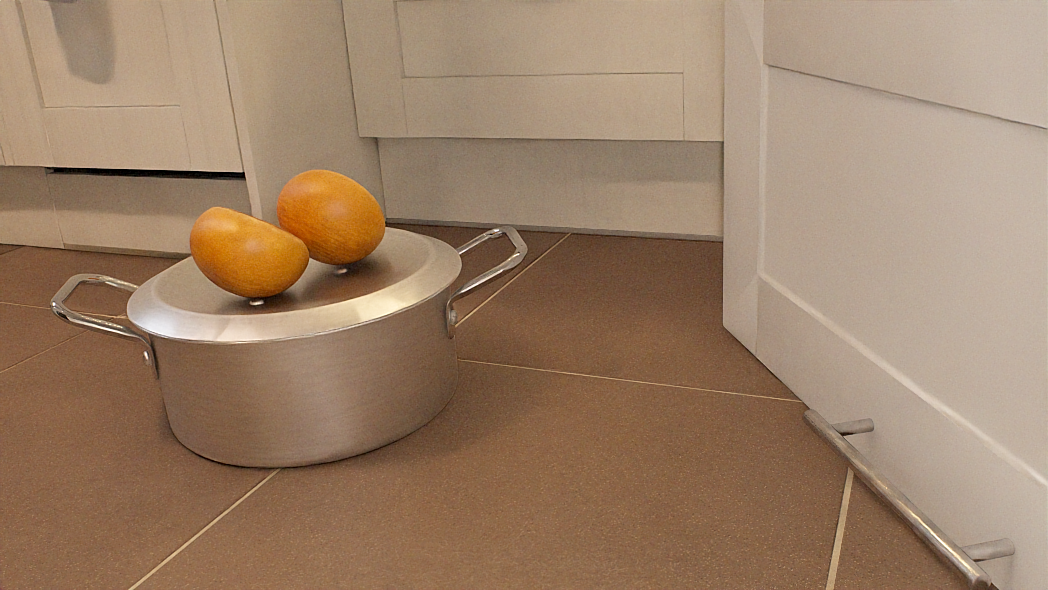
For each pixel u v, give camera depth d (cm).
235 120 117.7
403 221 147.4
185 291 82.1
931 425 60.6
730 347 93.4
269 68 119.8
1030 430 51.7
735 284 92.4
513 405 84.6
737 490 68.8
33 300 123.8
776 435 76.1
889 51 59.9
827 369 74.6
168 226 135.7
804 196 76.2
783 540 62.6
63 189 142.3
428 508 69.5
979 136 53.0
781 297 81.8
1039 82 46.7
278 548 65.8
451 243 135.1
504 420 82.0
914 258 61.3
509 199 138.4
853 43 64.2
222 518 70.0
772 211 82.9
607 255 124.7
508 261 82.1
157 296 78.0
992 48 49.9
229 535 67.8
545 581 60.3
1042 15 45.8
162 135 123.2
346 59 135.4
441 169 141.4
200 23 114.1
